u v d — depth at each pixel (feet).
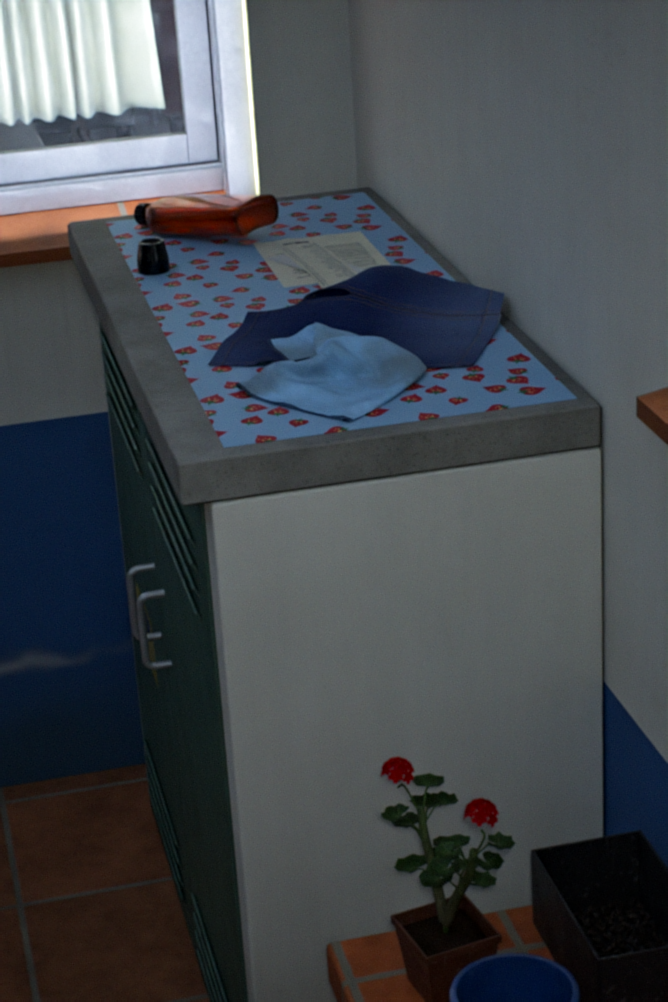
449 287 8.016
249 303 8.255
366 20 9.529
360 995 6.735
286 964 7.560
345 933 7.570
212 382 7.414
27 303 10.029
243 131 10.069
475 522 7.061
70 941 9.643
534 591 7.217
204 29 10.155
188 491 6.770
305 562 6.967
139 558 9.335
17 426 10.250
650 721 7.010
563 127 7.015
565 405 7.005
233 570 6.915
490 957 6.308
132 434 8.787
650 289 6.423
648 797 7.145
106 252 9.064
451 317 7.858
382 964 6.884
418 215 9.106
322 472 6.858
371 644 7.144
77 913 9.852
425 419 6.953
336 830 7.394
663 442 6.504
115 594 10.715
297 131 10.024
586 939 6.451
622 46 6.359
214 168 10.303
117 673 10.887
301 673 7.122
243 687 7.089
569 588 7.246
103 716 10.962
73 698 10.881
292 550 6.939
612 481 7.043
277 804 7.296
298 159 10.077
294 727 7.195
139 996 9.223
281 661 7.086
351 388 7.257
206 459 6.754
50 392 10.224
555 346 7.449
